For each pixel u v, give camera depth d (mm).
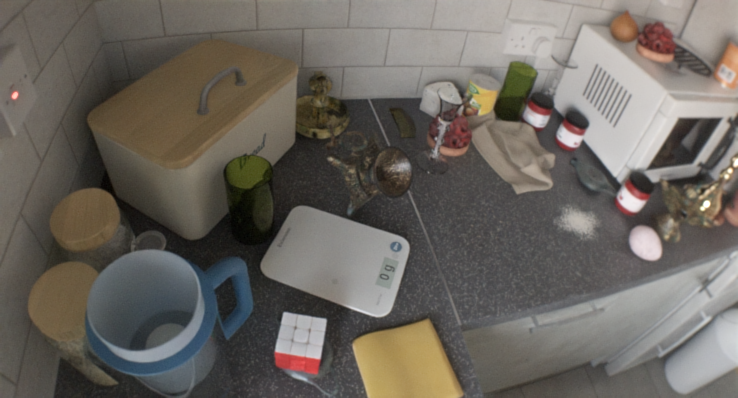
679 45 809
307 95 965
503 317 604
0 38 435
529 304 608
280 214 744
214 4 810
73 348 463
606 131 829
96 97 791
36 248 515
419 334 565
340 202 767
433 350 545
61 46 621
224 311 602
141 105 660
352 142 893
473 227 727
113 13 787
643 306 903
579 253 679
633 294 801
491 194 788
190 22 830
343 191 788
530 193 792
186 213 639
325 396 512
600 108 841
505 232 718
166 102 666
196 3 802
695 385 1127
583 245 692
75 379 506
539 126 935
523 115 964
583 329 899
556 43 952
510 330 771
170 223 682
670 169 780
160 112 646
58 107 613
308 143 888
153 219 727
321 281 622
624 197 739
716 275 795
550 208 762
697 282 906
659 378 1267
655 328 1072
